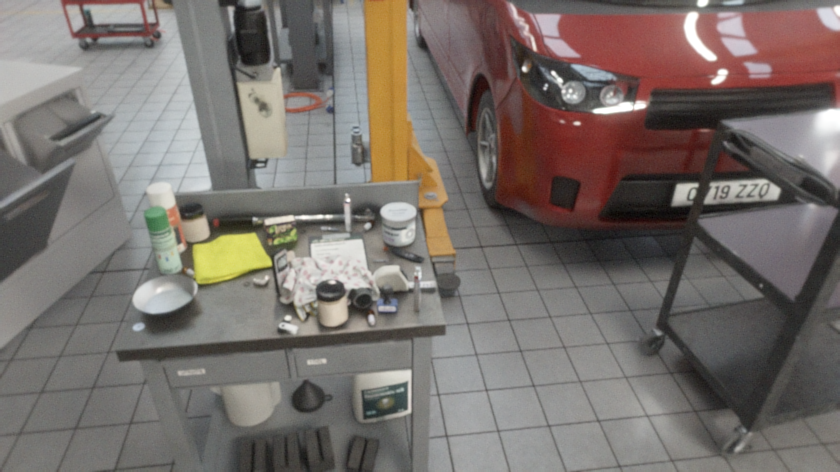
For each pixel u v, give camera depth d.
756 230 2.131
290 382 2.183
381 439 1.978
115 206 3.090
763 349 2.297
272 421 2.036
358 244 1.730
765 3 2.839
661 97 2.536
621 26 2.677
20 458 2.090
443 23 4.419
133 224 3.362
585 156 2.597
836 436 2.196
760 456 2.122
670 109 2.547
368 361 1.534
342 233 1.784
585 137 2.562
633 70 2.525
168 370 1.465
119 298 2.820
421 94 5.123
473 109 3.728
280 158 4.073
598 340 2.609
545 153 2.646
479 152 3.638
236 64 2.867
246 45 2.739
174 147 4.204
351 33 6.723
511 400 2.325
